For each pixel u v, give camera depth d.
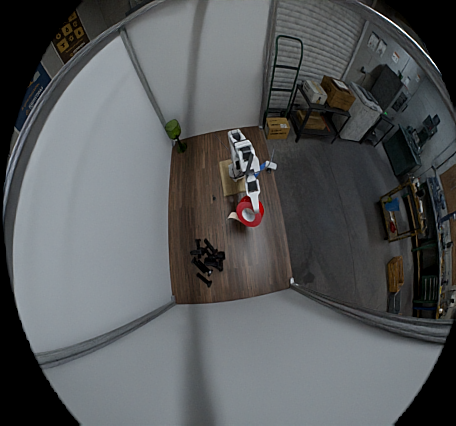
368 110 1.167
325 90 1.209
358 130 1.590
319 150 1.793
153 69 0.373
